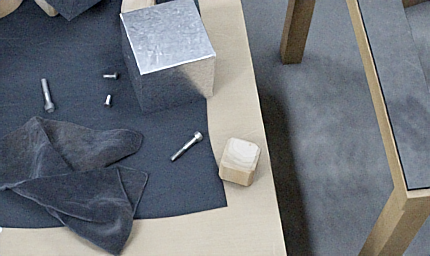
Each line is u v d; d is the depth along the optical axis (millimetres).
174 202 1076
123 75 1169
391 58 1154
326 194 1719
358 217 1697
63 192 1043
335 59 1888
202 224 1065
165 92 1107
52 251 1036
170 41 1078
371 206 1710
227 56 1195
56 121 1122
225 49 1201
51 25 1206
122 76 1168
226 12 1234
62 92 1151
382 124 1134
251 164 1059
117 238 1028
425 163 1074
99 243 1028
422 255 1661
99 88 1157
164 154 1110
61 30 1202
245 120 1144
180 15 1100
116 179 1077
